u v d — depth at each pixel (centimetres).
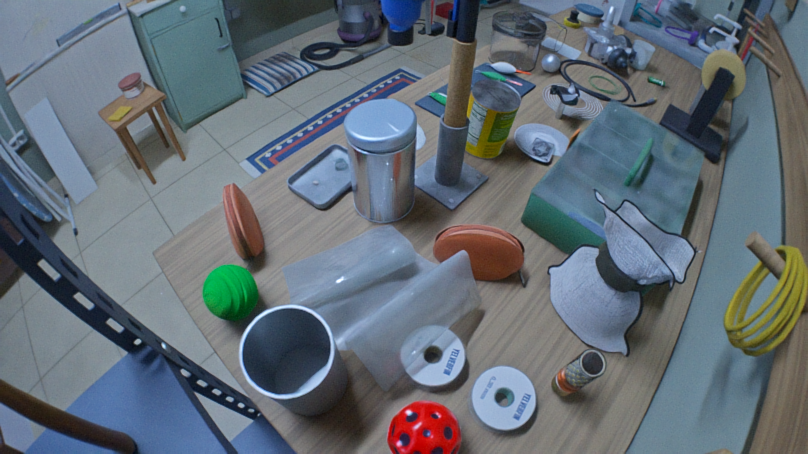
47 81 124.0
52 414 15.7
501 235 40.6
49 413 15.4
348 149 43.4
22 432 76.0
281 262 46.1
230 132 197.0
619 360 39.3
